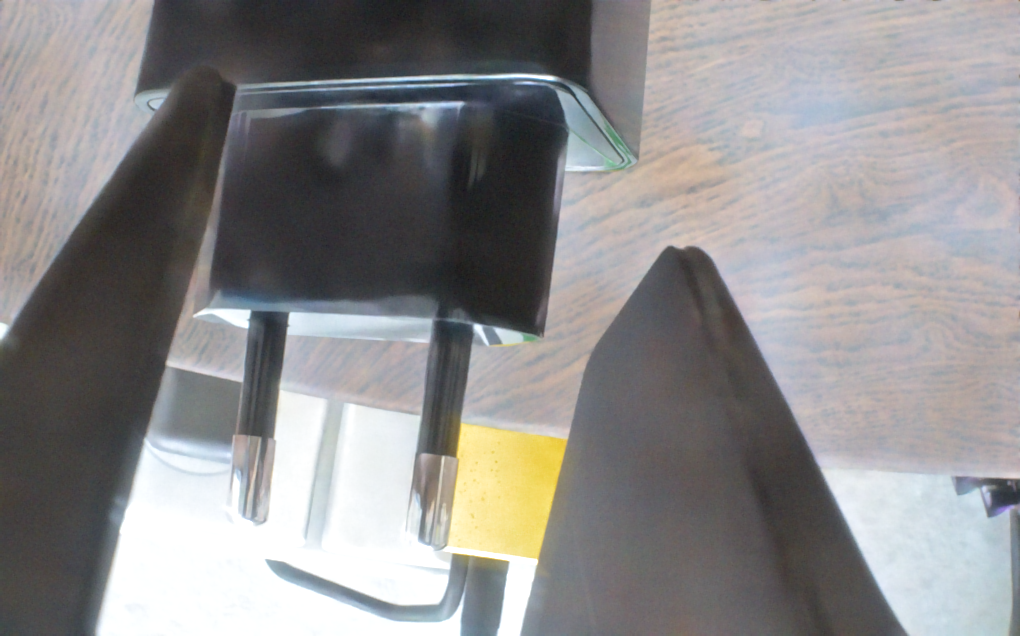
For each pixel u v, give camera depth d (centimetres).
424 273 9.8
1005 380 18.5
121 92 18.0
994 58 15.3
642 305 7.8
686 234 20.5
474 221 9.8
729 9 16.8
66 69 17.3
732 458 6.3
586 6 9.4
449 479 10.0
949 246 18.2
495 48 9.3
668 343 7.3
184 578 45.8
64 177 18.6
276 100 10.4
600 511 7.4
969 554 62.5
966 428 19.3
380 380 22.4
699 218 20.2
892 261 19.0
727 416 6.5
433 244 9.8
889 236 18.8
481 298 9.8
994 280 17.9
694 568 6.3
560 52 9.2
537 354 22.2
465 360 10.2
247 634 46.5
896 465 20.3
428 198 9.9
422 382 22.5
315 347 22.0
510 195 10.0
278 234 10.4
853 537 6.1
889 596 59.8
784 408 6.7
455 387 10.1
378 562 40.5
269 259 10.4
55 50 16.9
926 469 20.0
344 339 22.0
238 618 46.4
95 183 19.0
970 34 15.2
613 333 8.0
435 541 9.9
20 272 19.1
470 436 30.0
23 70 16.9
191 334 21.2
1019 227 17.1
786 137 18.5
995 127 16.2
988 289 18.1
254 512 10.5
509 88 9.5
